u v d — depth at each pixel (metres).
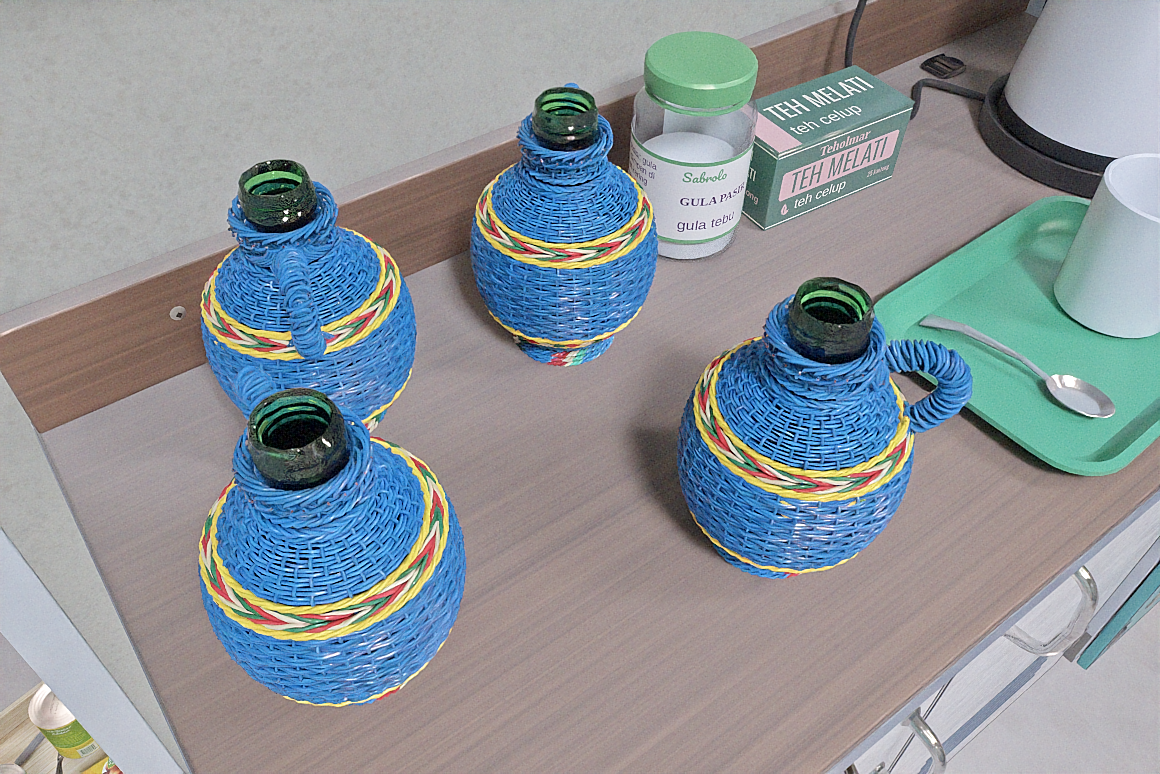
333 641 0.385
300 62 0.562
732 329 0.651
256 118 0.567
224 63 0.535
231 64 0.538
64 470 0.561
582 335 0.580
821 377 0.417
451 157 0.646
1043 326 0.655
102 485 0.554
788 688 0.475
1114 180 0.632
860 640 0.493
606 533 0.536
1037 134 0.768
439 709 0.465
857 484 0.432
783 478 0.432
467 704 0.467
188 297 0.582
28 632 0.701
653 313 0.661
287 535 0.376
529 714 0.464
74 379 0.569
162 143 0.541
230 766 0.444
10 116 0.485
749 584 0.515
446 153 0.649
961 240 0.722
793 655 0.487
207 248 0.576
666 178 0.645
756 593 0.511
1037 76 0.756
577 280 0.545
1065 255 0.708
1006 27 0.957
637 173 0.663
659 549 0.529
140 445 0.574
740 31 0.778
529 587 0.512
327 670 0.392
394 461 0.423
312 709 0.464
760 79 0.788
